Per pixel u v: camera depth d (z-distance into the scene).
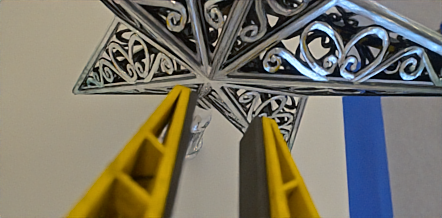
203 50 0.096
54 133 0.177
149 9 0.093
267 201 0.052
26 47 0.195
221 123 0.216
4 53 0.189
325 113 0.253
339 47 0.097
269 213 0.051
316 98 0.258
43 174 0.165
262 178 0.056
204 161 0.199
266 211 0.051
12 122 0.172
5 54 0.189
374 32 0.095
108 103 0.196
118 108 0.196
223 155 0.205
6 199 0.155
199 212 0.183
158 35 0.094
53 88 0.189
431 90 0.102
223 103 0.125
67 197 0.164
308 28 0.094
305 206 0.054
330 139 0.242
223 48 0.091
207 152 0.203
